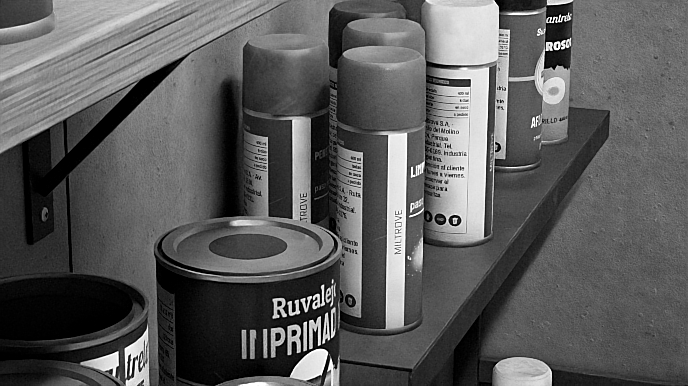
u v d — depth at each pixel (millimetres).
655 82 1946
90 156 1127
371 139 1244
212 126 1316
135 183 1196
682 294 2004
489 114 1450
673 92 1942
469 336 2092
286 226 1060
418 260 1287
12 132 528
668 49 1931
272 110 1278
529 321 2073
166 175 1244
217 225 1061
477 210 1467
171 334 1008
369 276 1274
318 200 1308
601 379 2054
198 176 1300
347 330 1295
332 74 1420
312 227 1054
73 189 1109
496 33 1437
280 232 1053
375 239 1265
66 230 1105
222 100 1329
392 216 1261
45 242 1080
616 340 2045
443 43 1424
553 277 2048
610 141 1981
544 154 1736
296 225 1057
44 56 544
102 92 583
